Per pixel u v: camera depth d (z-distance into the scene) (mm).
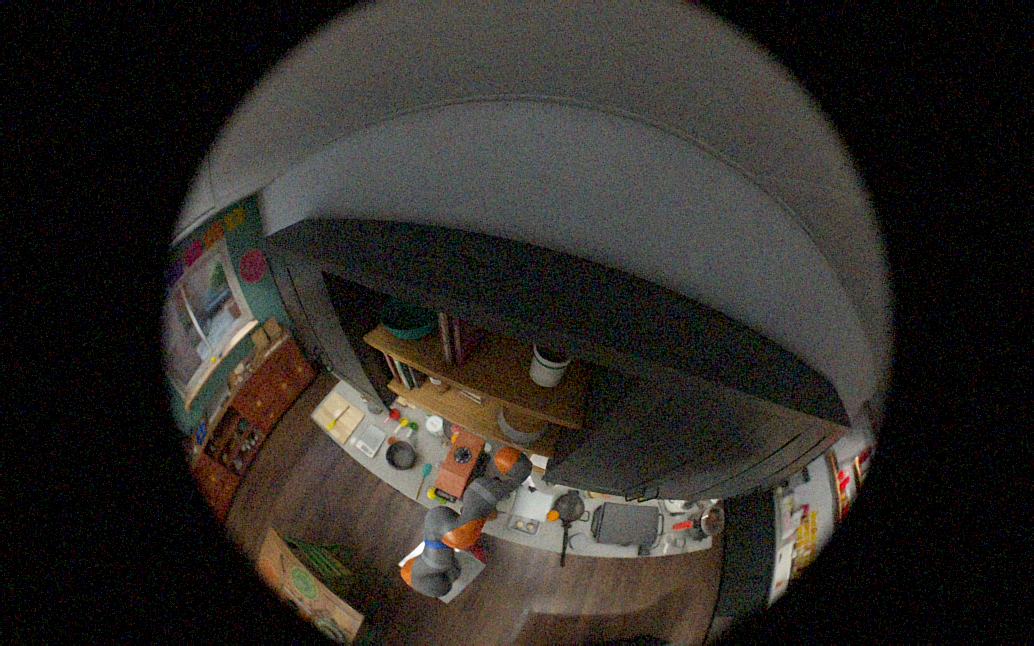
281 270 529
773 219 276
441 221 585
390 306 665
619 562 1179
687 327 363
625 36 61
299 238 466
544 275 411
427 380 882
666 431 376
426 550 479
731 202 318
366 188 560
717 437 348
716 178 304
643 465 498
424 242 469
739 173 265
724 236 374
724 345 342
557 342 290
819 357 352
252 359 1107
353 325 568
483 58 148
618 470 553
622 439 431
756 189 262
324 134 317
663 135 297
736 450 353
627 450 459
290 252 387
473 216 552
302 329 798
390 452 1055
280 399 1430
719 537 1125
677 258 458
